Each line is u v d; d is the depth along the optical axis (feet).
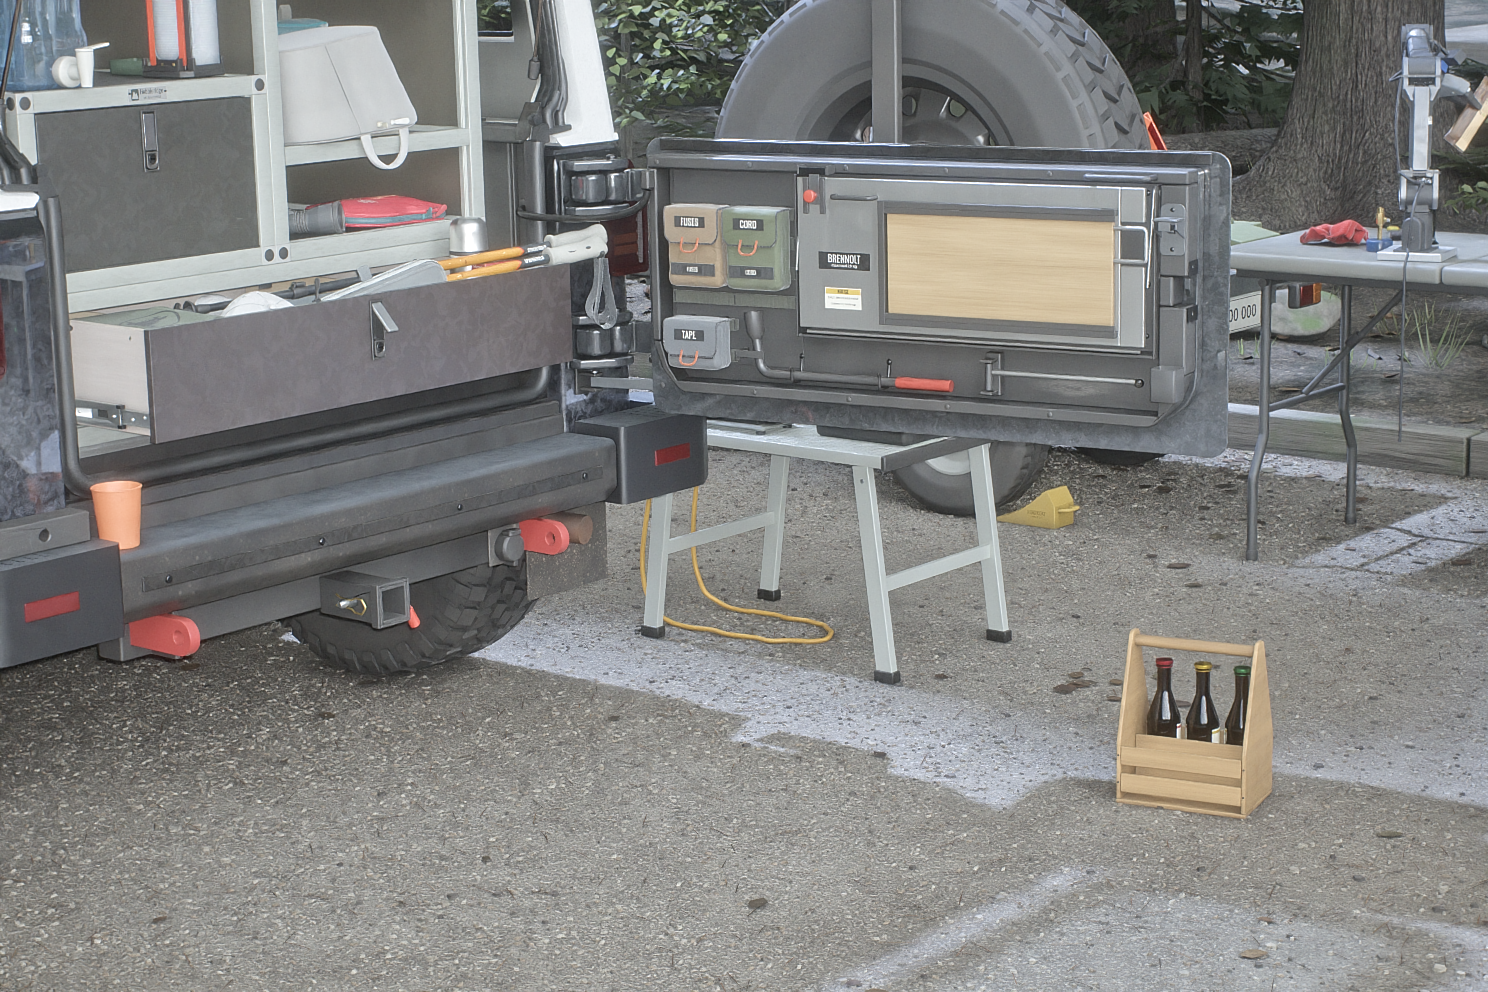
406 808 16.731
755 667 19.622
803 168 15.969
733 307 16.641
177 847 16.131
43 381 14.347
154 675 19.746
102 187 15.023
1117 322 15.239
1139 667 16.684
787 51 16.475
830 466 26.405
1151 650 19.847
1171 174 14.996
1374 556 22.455
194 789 17.182
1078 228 15.202
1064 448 27.085
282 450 15.670
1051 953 14.238
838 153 16.201
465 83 17.013
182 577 14.651
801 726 18.207
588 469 16.972
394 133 16.969
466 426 16.777
